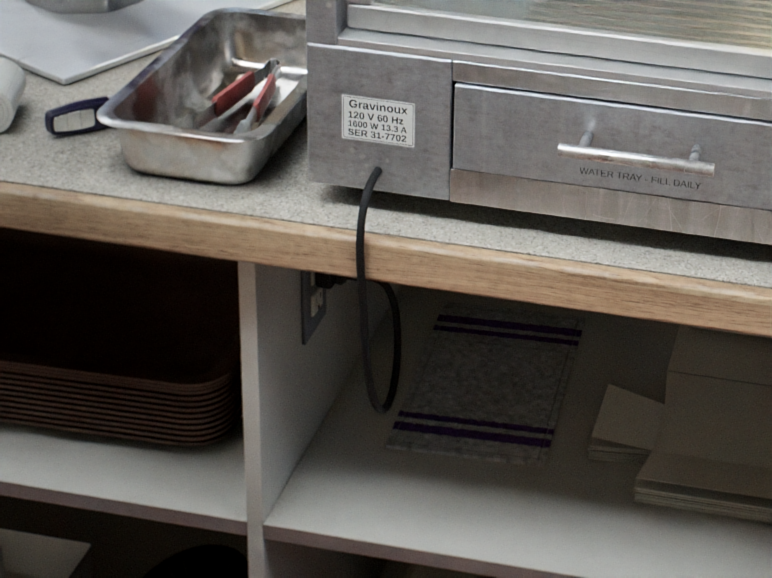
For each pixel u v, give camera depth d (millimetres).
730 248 1637
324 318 1948
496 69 1576
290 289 1813
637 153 1538
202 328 2009
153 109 1776
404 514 1844
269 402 1790
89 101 1774
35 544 2204
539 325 2196
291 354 1843
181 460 1908
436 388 2056
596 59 1582
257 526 1820
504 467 1929
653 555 1806
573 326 2199
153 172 1697
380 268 1621
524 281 1599
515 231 1644
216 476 1886
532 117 1584
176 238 1649
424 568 2240
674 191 1587
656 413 2005
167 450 1923
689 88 1552
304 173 1729
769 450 1953
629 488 1907
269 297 1748
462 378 2078
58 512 2435
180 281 2102
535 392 2059
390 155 1631
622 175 1591
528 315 2217
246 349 1734
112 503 1842
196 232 1643
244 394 1756
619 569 1783
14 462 1889
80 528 2407
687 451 1942
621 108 1565
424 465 1924
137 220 1649
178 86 1833
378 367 2097
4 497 2459
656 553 1809
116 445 1927
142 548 2376
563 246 1622
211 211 1647
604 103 1567
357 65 1600
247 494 1806
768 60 1550
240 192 1685
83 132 1785
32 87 1878
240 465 1906
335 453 1935
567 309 2243
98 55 1942
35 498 1859
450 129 1610
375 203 1679
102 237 1664
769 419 2008
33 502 2452
